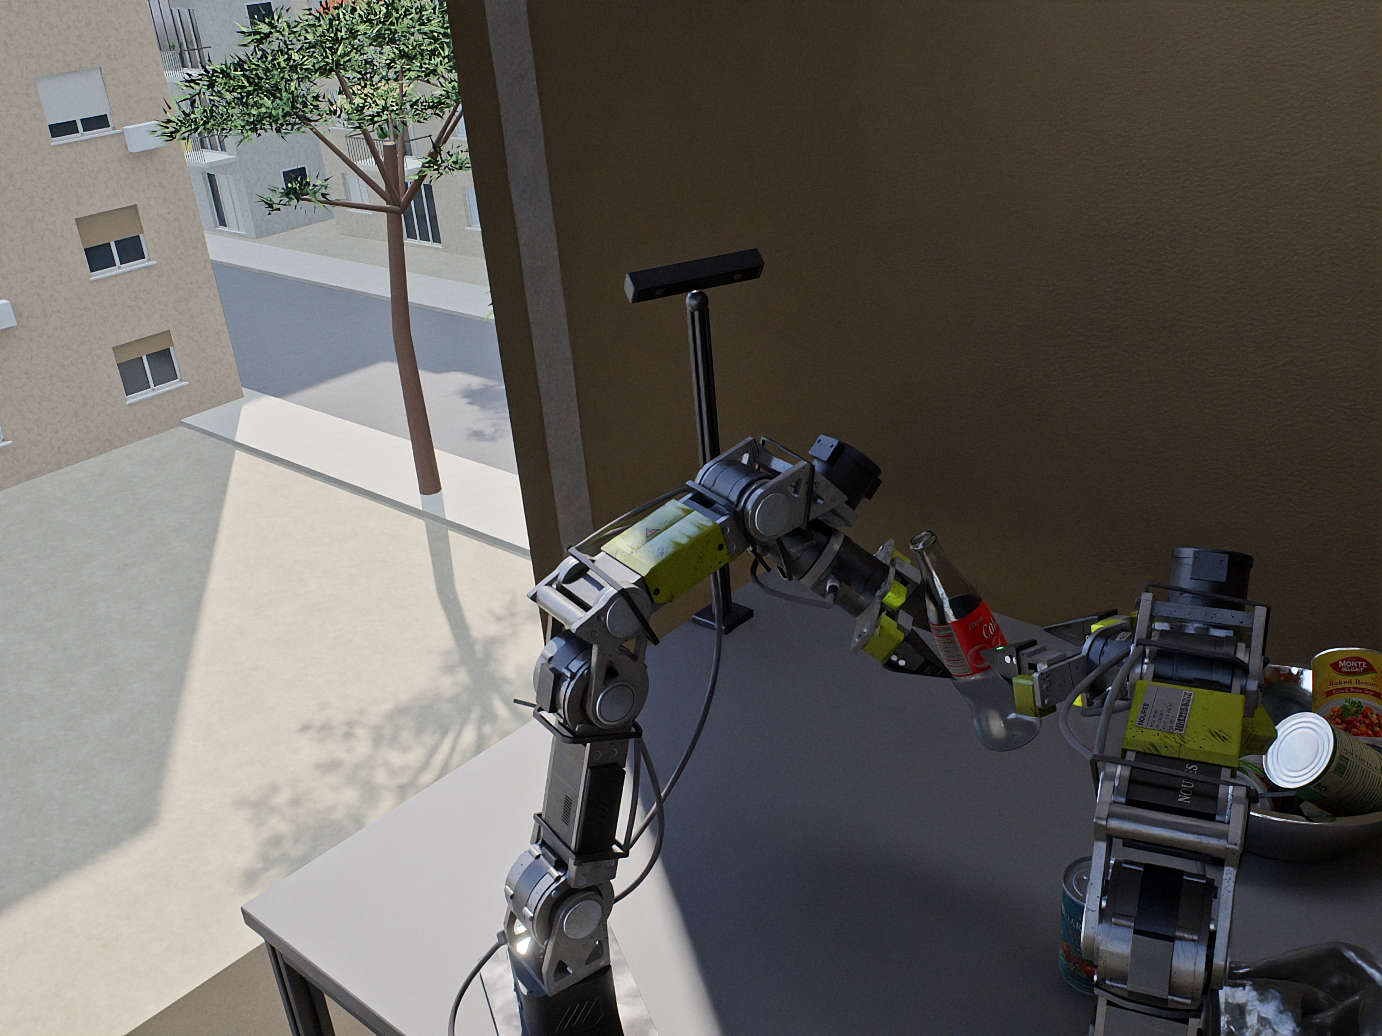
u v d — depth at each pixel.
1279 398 1.513
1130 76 1.486
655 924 1.267
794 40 1.766
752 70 1.831
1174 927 0.737
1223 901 0.740
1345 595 1.550
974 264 1.713
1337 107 1.357
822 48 1.741
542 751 1.538
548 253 2.264
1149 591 1.726
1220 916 0.741
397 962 1.249
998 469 1.811
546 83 2.110
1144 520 1.690
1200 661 0.871
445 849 1.393
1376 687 1.301
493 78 2.188
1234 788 0.751
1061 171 1.584
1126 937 0.744
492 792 1.475
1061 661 1.016
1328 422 1.486
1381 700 1.296
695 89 1.911
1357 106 1.344
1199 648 0.877
